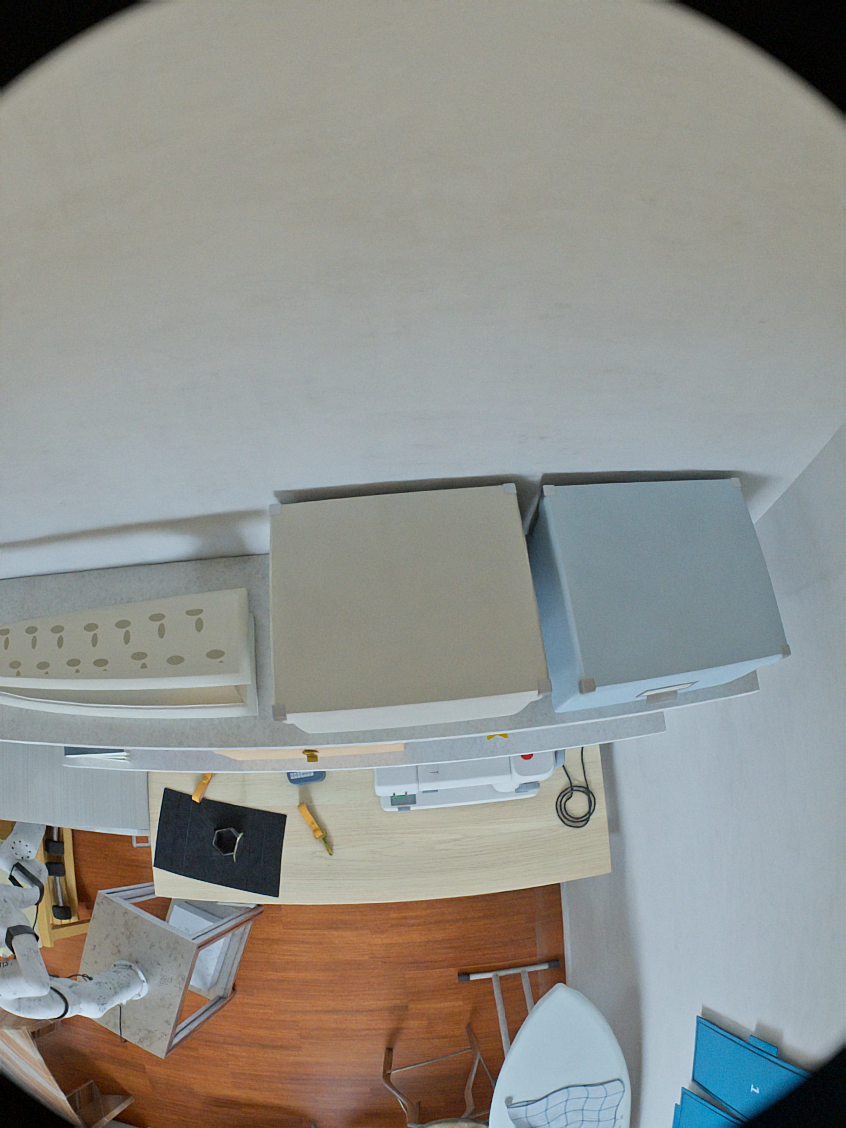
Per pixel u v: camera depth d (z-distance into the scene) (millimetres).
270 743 667
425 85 230
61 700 659
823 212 276
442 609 570
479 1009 1775
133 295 351
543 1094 954
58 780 977
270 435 533
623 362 465
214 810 1388
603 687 540
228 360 433
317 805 1402
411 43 201
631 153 268
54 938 1492
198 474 578
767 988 611
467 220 329
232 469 577
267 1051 1681
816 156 229
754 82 189
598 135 258
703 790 959
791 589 693
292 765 982
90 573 752
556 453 597
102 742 662
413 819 1388
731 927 777
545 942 1882
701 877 926
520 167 287
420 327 423
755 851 748
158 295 356
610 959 1389
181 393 461
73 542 676
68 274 315
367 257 354
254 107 232
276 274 359
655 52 190
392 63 214
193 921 1696
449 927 1920
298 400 491
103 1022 1101
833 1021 415
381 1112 1563
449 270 370
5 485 535
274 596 577
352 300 391
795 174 251
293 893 1310
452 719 650
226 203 295
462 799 1334
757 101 203
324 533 602
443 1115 1554
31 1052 1177
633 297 392
